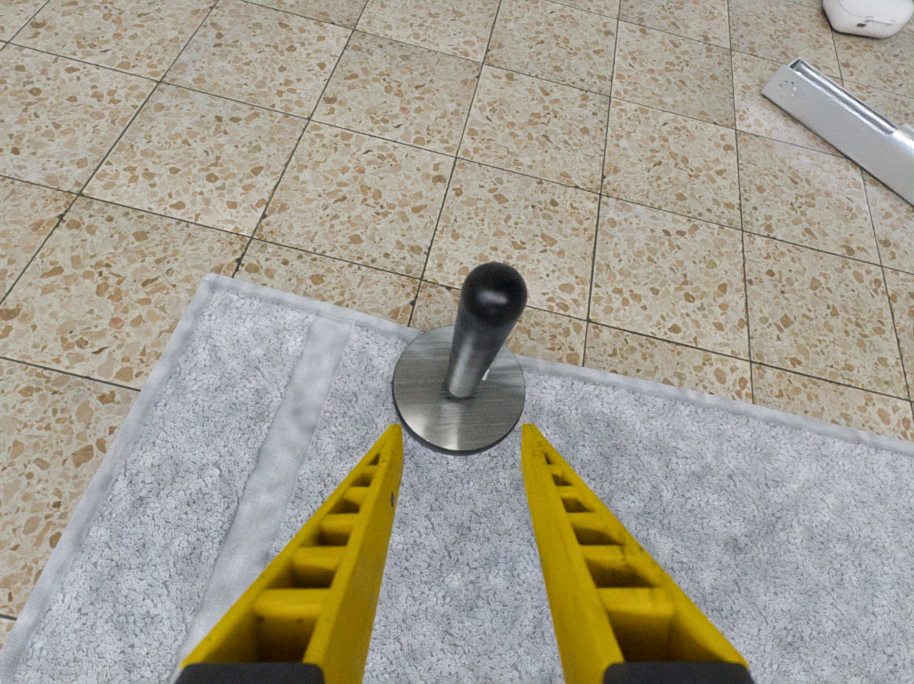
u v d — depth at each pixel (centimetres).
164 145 29.9
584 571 8.8
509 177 32.4
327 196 29.9
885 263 33.6
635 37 40.7
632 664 6.9
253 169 30.0
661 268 30.9
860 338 30.6
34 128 29.2
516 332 27.6
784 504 25.0
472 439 23.3
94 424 22.8
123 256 26.5
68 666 18.6
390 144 32.3
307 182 30.1
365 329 26.1
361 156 31.5
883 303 32.1
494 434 23.5
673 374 27.8
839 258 33.2
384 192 30.6
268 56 34.2
